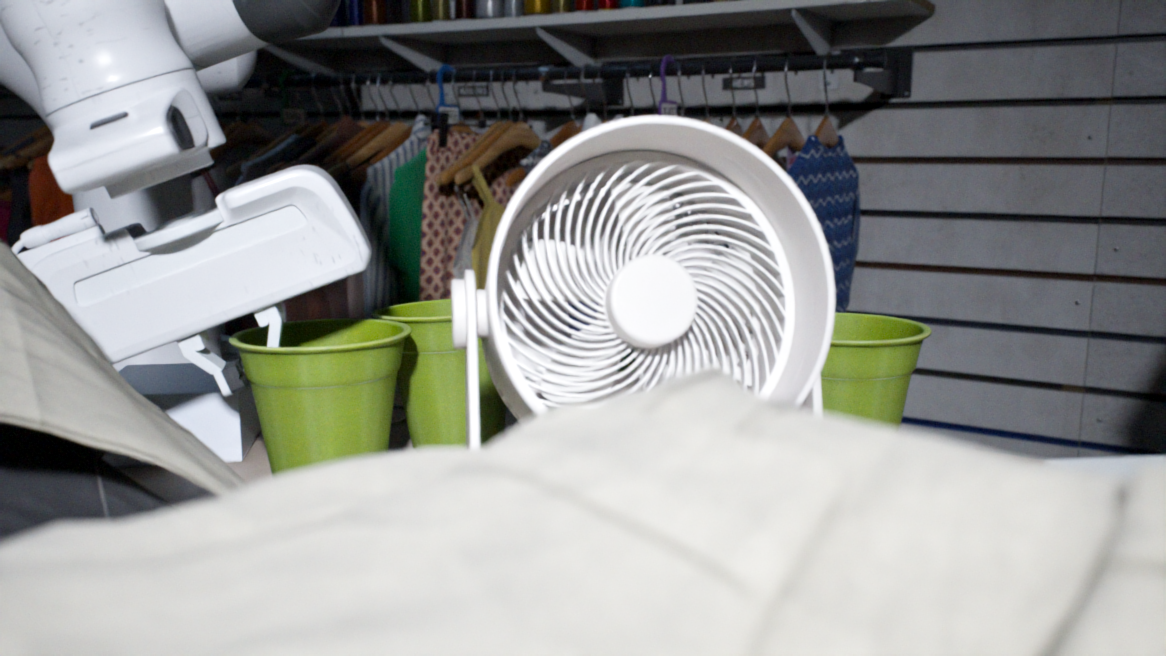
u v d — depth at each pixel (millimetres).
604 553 186
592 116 1836
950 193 1861
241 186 616
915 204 1894
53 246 610
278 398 640
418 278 1951
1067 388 1829
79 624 155
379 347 647
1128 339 1767
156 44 581
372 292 1940
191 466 441
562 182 530
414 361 737
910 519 191
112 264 606
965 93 1822
